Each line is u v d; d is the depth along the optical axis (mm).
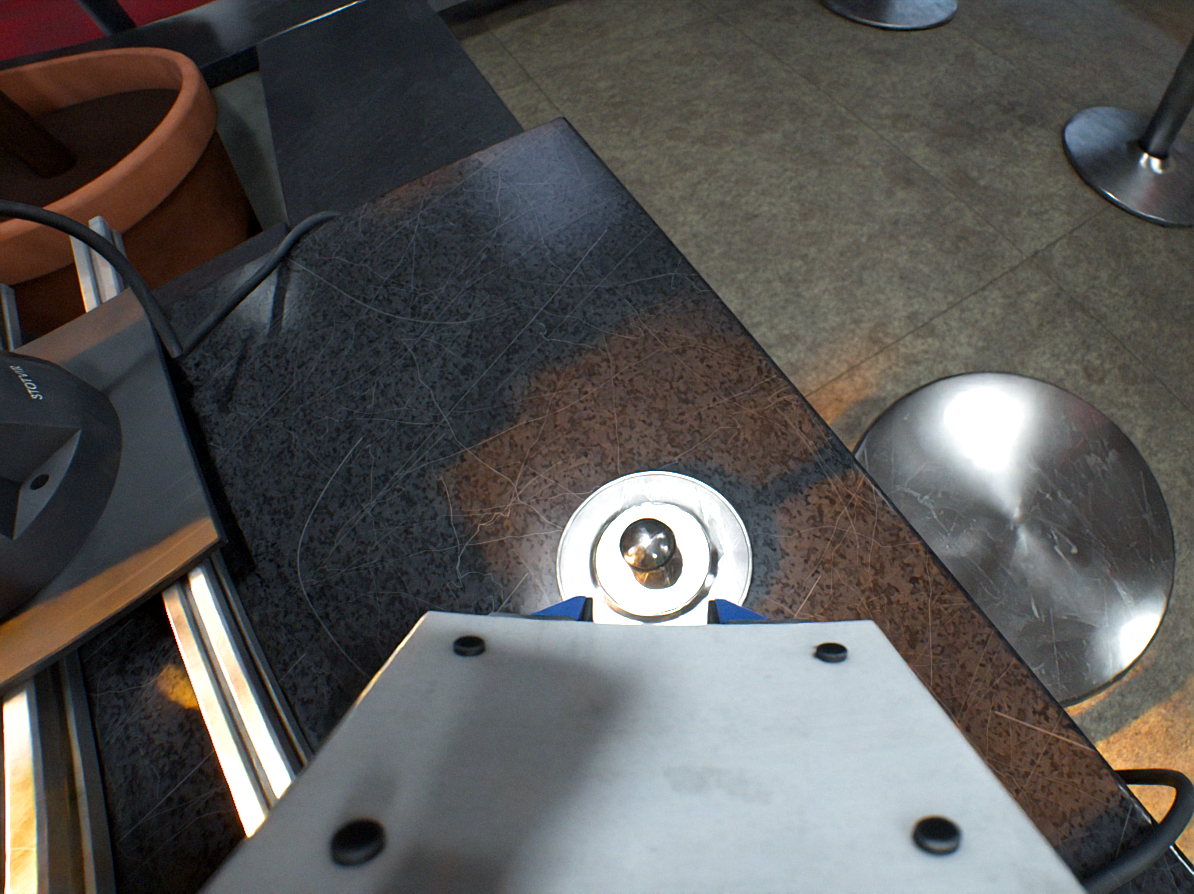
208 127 815
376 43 1025
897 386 1150
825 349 1195
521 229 339
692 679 110
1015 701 207
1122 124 1570
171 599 204
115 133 826
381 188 795
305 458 262
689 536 241
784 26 1860
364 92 933
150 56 860
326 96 934
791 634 130
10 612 194
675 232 1363
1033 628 481
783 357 1186
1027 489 552
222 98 1107
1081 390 1140
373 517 248
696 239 1351
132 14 2190
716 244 1343
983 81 1710
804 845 68
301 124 893
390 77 953
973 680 213
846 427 1105
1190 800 183
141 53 861
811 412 277
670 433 271
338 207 778
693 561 235
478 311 308
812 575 237
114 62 872
